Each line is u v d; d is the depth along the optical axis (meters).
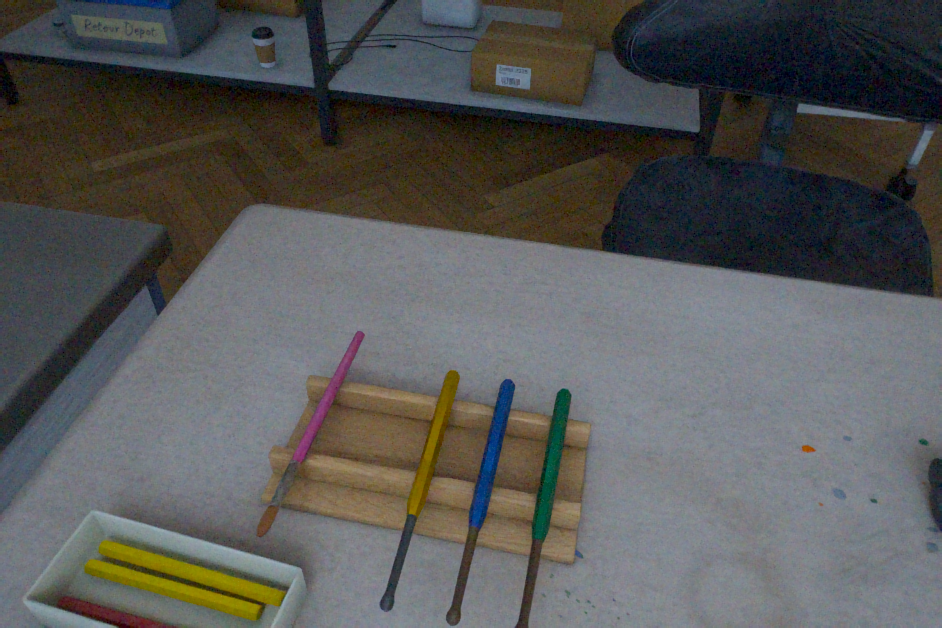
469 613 0.353
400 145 2.315
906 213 1.030
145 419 0.436
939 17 0.972
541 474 0.382
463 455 0.415
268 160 2.227
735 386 0.468
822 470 0.420
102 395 0.452
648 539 0.385
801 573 0.372
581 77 2.037
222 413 0.441
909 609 0.360
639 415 0.448
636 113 2.067
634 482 0.411
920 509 0.403
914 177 2.246
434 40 2.421
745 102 2.600
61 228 0.609
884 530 0.392
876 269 0.983
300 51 2.328
